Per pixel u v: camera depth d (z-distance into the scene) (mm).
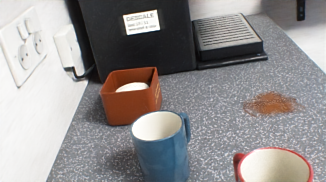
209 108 682
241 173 395
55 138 636
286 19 1216
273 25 1036
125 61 829
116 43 808
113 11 775
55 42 701
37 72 601
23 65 533
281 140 561
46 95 625
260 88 719
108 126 685
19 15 554
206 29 971
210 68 840
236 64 835
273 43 916
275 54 853
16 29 528
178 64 833
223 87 748
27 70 544
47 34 672
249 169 414
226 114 654
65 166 594
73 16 857
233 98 701
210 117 654
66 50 709
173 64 833
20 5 574
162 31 796
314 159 511
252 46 835
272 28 1015
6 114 481
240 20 992
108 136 653
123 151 604
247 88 728
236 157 430
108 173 559
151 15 779
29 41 567
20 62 523
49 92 640
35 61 578
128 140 631
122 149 610
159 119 532
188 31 798
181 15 780
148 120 528
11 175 471
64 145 651
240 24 961
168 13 778
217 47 842
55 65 690
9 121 486
